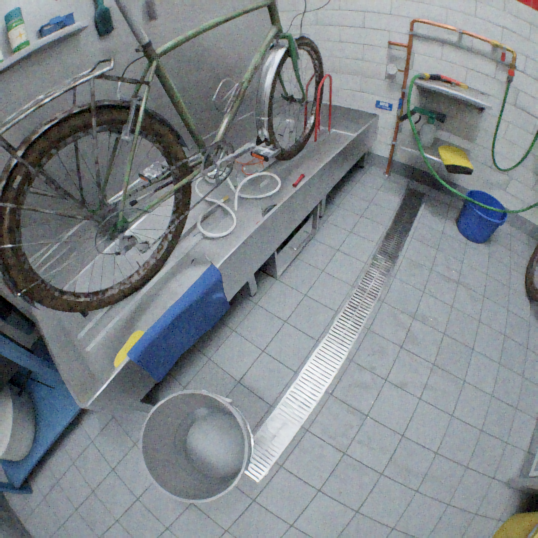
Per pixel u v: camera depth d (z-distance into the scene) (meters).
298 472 0.689
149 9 0.658
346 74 1.303
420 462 0.645
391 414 0.768
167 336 0.651
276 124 1.723
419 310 0.998
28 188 0.422
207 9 0.855
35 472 0.625
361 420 0.772
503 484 0.491
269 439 0.766
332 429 0.766
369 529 0.532
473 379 0.782
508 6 0.412
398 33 0.934
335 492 0.633
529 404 0.650
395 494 0.594
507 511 0.404
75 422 0.801
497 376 0.763
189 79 1.035
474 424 0.678
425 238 1.238
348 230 1.315
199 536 0.555
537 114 0.725
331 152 1.430
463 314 0.955
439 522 0.486
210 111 1.242
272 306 1.086
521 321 0.877
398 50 1.011
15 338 0.831
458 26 0.703
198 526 0.580
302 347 0.963
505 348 0.824
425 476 0.611
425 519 0.510
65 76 0.599
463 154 1.073
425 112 1.057
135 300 0.897
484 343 0.859
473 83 0.883
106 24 0.572
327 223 1.359
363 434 0.742
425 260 1.152
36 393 0.762
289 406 0.889
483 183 1.224
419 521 0.511
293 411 0.820
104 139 0.870
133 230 1.160
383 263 1.167
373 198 1.465
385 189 1.510
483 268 1.083
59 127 0.413
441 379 0.810
